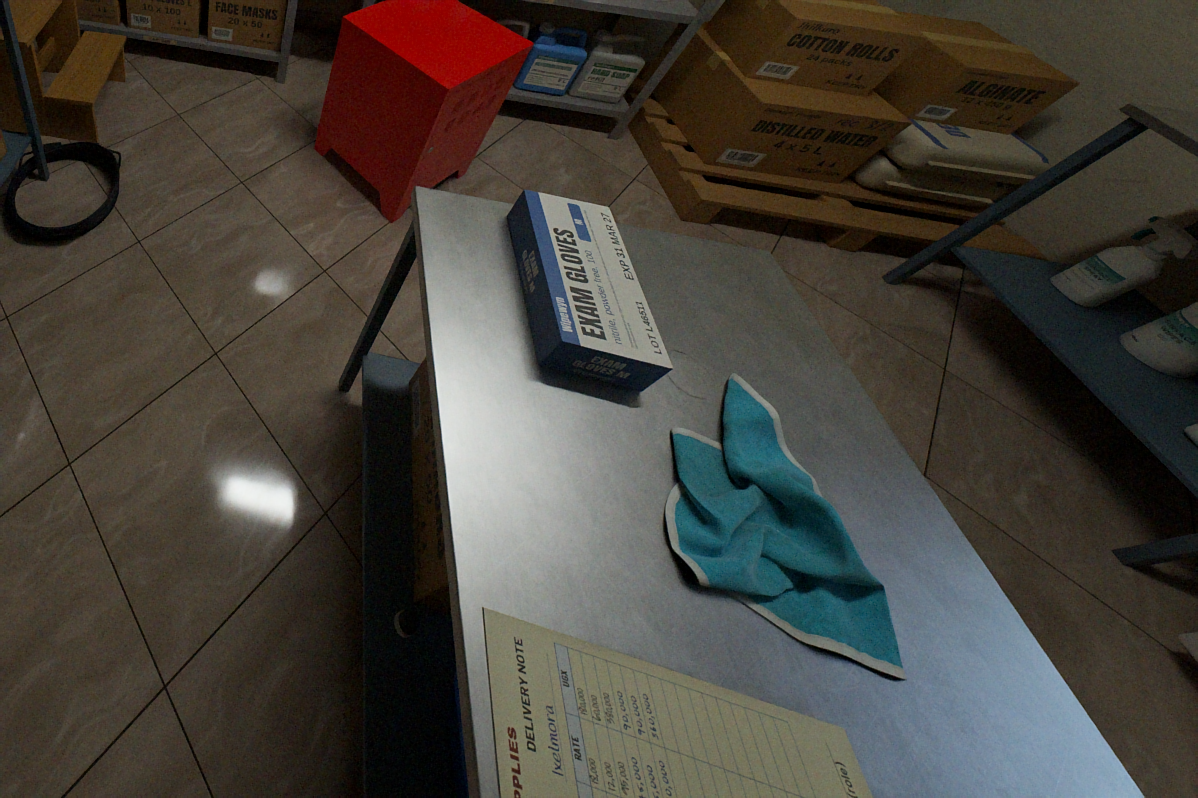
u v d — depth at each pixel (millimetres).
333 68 1729
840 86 1730
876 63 1661
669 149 1922
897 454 619
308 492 1170
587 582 516
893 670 476
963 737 453
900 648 493
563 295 677
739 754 437
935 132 1691
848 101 1709
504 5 2345
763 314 747
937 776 436
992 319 1594
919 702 467
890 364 1469
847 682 474
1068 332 1342
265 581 1055
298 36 2548
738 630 496
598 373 652
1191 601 1113
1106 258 1364
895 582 530
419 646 850
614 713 451
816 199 1829
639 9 1777
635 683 465
